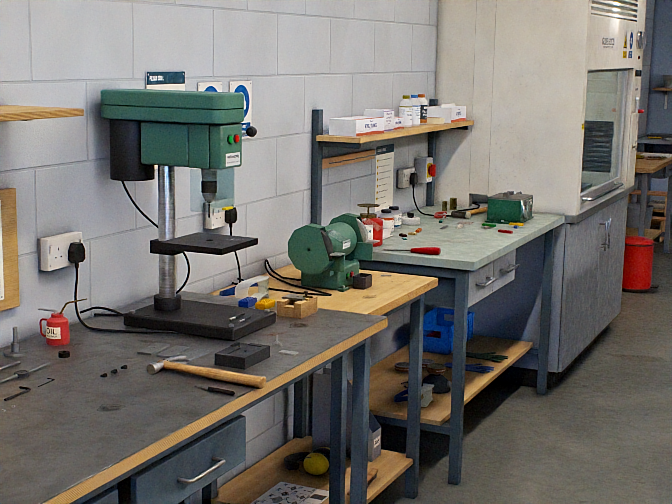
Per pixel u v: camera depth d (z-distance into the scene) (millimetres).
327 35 4450
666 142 10595
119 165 3114
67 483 1992
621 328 6924
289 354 2857
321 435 4234
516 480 4428
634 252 7919
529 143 5462
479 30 5483
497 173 5555
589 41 5328
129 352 2851
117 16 3200
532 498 4253
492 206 5154
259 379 2557
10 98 2830
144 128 3067
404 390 4661
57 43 2974
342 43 4584
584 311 5939
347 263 3963
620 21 5941
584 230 5756
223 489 3874
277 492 3854
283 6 4096
